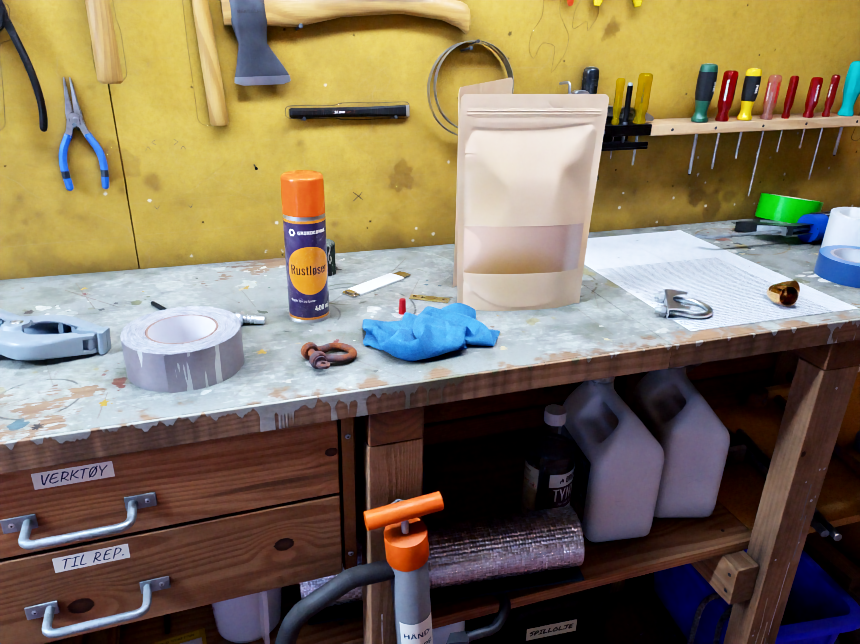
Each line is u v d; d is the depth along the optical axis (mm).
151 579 822
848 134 1511
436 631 1465
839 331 1021
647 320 1000
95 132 1044
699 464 1234
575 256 1014
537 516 1104
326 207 1202
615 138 1327
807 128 1382
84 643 1009
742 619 1286
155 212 1115
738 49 1341
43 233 1076
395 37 1127
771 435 1561
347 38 1104
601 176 1355
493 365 862
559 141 942
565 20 1207
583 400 1258
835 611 1517
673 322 996
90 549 781
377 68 1137
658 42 1281
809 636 1423
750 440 1513
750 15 1320
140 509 781
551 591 1132
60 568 778
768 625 1284
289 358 866
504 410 1655
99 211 1088
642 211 1419
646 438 1151
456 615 1081
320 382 812
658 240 1352
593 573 1164
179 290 1060
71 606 802
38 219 1066
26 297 1020
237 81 1060
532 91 1239
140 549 802
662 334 958
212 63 1038
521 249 976
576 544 1080
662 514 1279
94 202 1081
